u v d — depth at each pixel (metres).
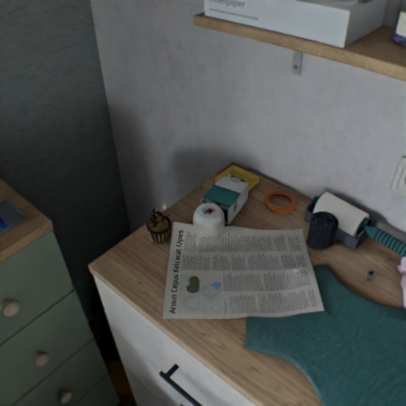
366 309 0.680
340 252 0.796
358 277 0.746
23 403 0.965
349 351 0.620
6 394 0.903
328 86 0.756
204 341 0.652
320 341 0.635
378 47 0.541
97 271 0.769
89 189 1.418
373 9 0.565
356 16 0.528
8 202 0.825
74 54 1.140
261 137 0.941
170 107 1.108
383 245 0.807
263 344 0.634
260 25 0.607
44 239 0.805
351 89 0.728
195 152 1.136
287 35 0.577
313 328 0.654
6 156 1.112
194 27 0.902
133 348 0.891
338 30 0.529
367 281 0.738
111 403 1.325
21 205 0.832
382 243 0.771
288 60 0.786
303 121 0.838
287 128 0.876
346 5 0.529
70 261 1.496
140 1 0.972
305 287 0.716
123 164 1.452
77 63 1.161
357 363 0.604
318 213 0.777
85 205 1.436
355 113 0.747
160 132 1.200
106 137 1.376
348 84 0.726
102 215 1.527
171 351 0.724
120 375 1.424
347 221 0.793
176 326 0.674
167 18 0.942
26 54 1.028
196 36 0.912
